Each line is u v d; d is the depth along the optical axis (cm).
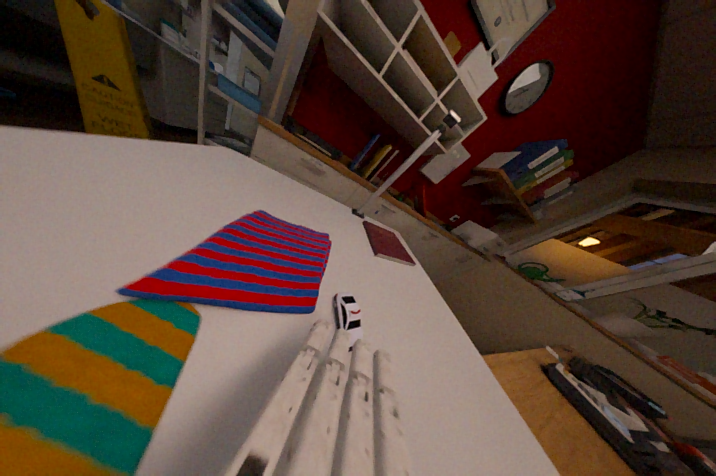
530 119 89.1
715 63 65.9
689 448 36.6
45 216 10.8
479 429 15.6
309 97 74.5
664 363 68.4
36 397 6.3
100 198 13.7
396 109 64.1
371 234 42.4
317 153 59.9
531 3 58.6
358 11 44.2
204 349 9.9
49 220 10.8
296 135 59.3
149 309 9.8
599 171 119.8
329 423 5.9
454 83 57.2
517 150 97.6
